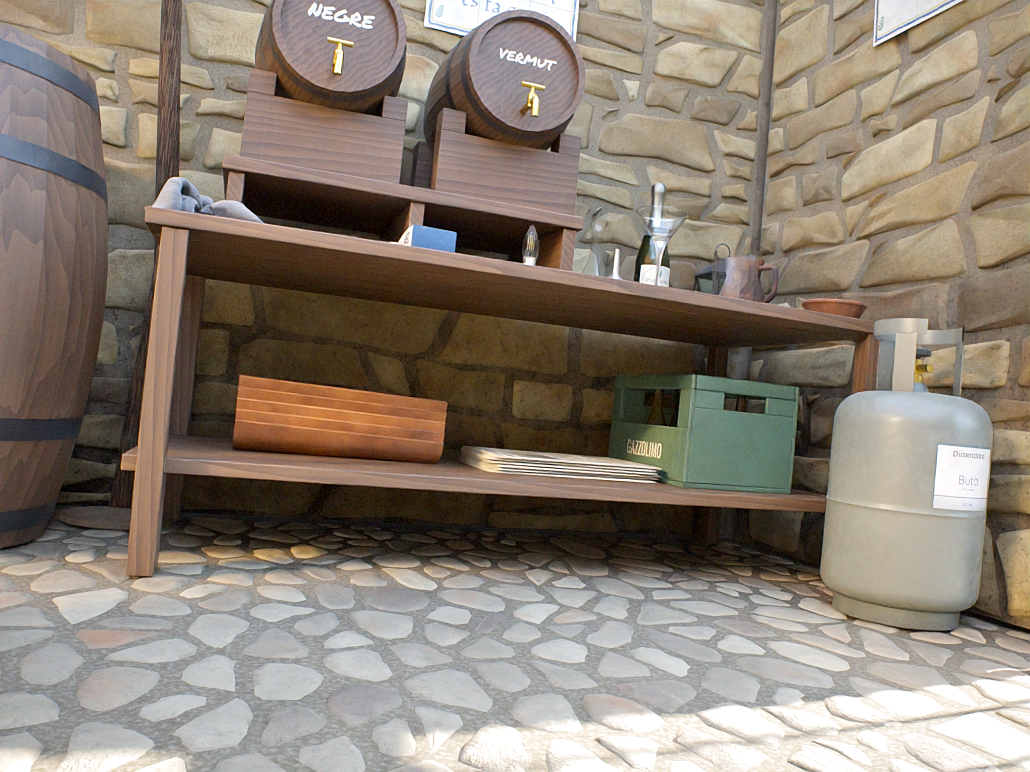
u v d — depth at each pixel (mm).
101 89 1925
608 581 1684
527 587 1561
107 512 1770
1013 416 1616
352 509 2129
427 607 1348
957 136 1812
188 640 1044
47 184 1373
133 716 788
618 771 771
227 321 2033
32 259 1347
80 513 1745
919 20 1935
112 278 1934
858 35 2170
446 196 1747
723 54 2496
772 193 2481
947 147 1840
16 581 1226
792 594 1728
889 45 2050
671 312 1802
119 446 1946
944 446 1441
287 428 1637
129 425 1862
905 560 1447
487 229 1944
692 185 2461
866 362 1814
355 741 790
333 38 1593
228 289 2027
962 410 1457
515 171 1841
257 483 2054
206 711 822
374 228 2054
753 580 1844
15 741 687
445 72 1840
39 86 1373
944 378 1787
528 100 1728
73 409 1511
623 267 2394
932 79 1897
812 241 2277
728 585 1760
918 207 1908
